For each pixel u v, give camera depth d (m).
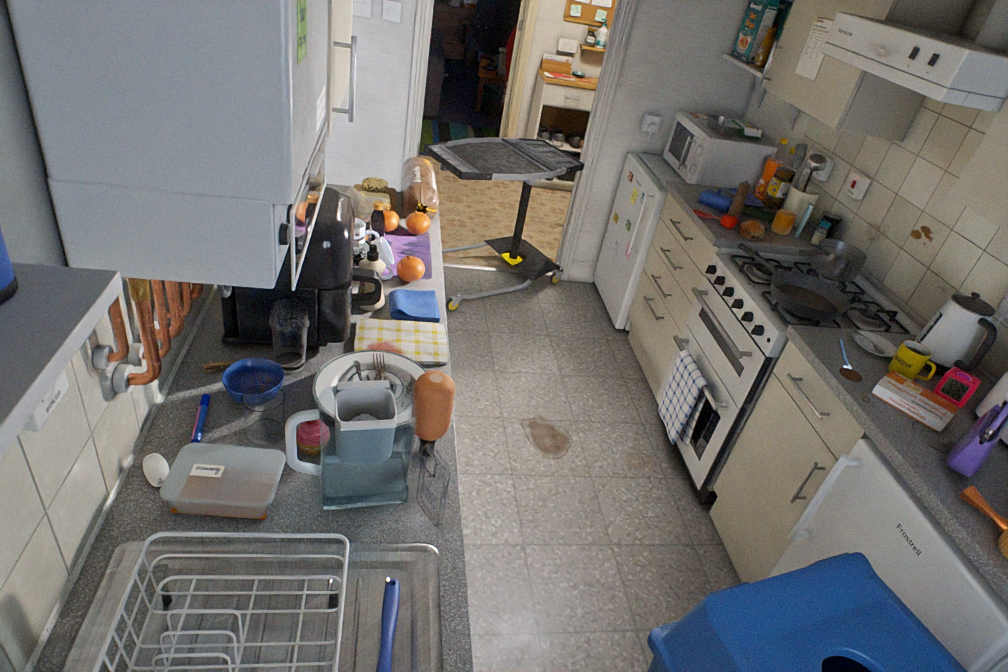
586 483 2.519
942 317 1.856
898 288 2.303
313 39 0.907
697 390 2.373
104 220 0.814
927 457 1.534
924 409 1.646
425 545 1.075
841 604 1.230
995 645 1.256
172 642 0.845
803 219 2.587
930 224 2.183
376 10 2.921
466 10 7.931
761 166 3.034
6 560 0.750
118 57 0.708
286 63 0.737
